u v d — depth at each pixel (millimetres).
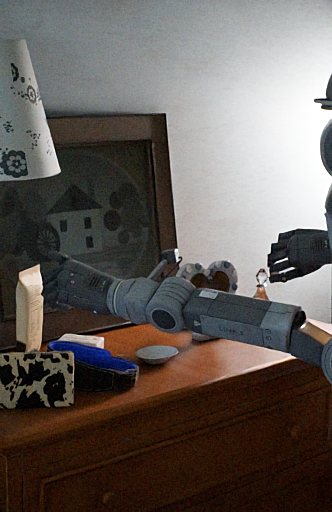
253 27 2330
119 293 1573
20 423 1525
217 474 1862
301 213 2577
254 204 2443
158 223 2127
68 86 1991
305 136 2534
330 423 2092
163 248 2145
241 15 2295
